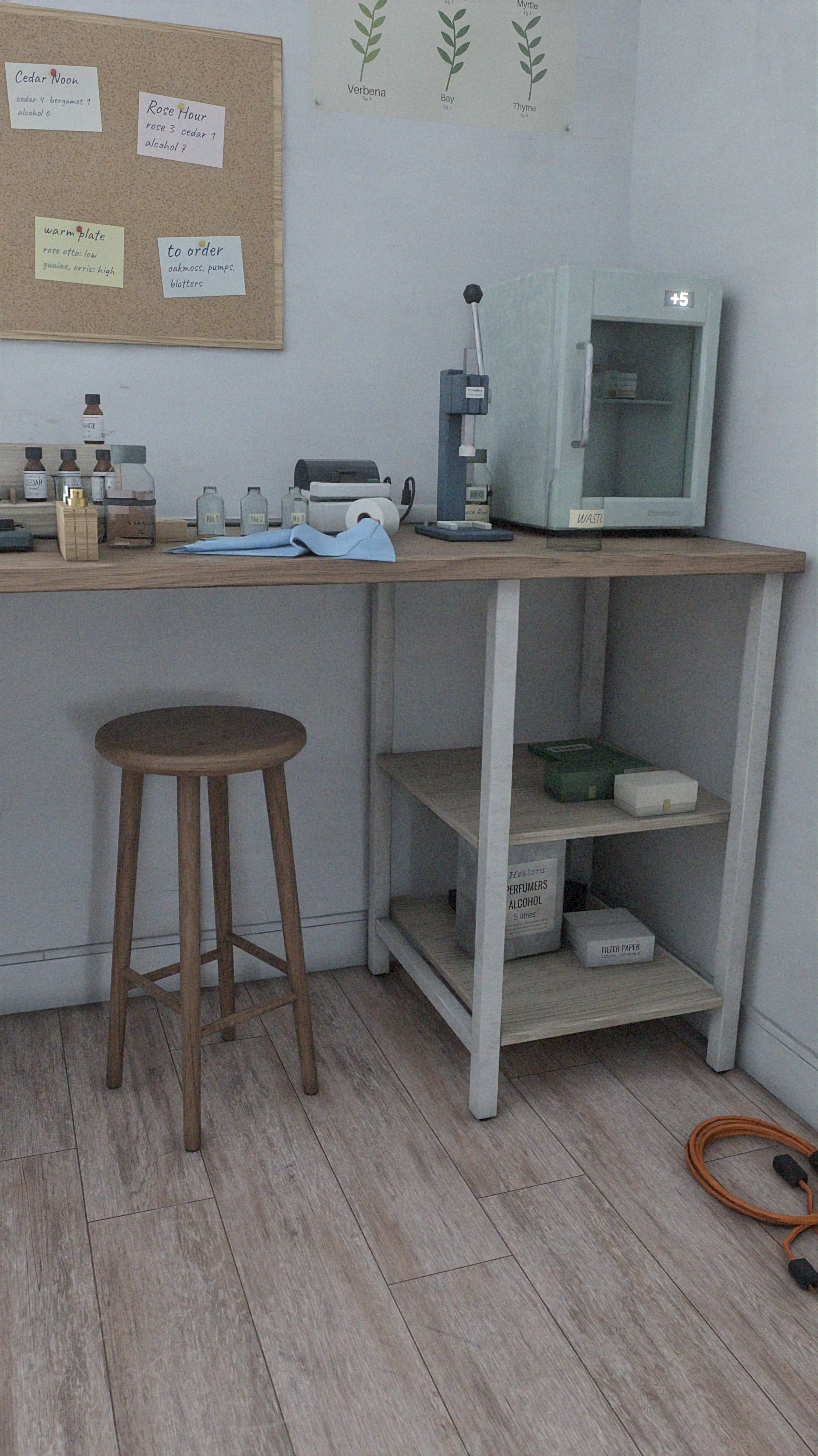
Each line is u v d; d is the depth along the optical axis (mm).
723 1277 1485
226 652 2110
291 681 2166
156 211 1877
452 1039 2068
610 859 2407
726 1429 1252
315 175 1960
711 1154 1745
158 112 1841
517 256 2115
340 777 2248
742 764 1837
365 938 2338
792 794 1833
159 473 1992
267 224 1941
